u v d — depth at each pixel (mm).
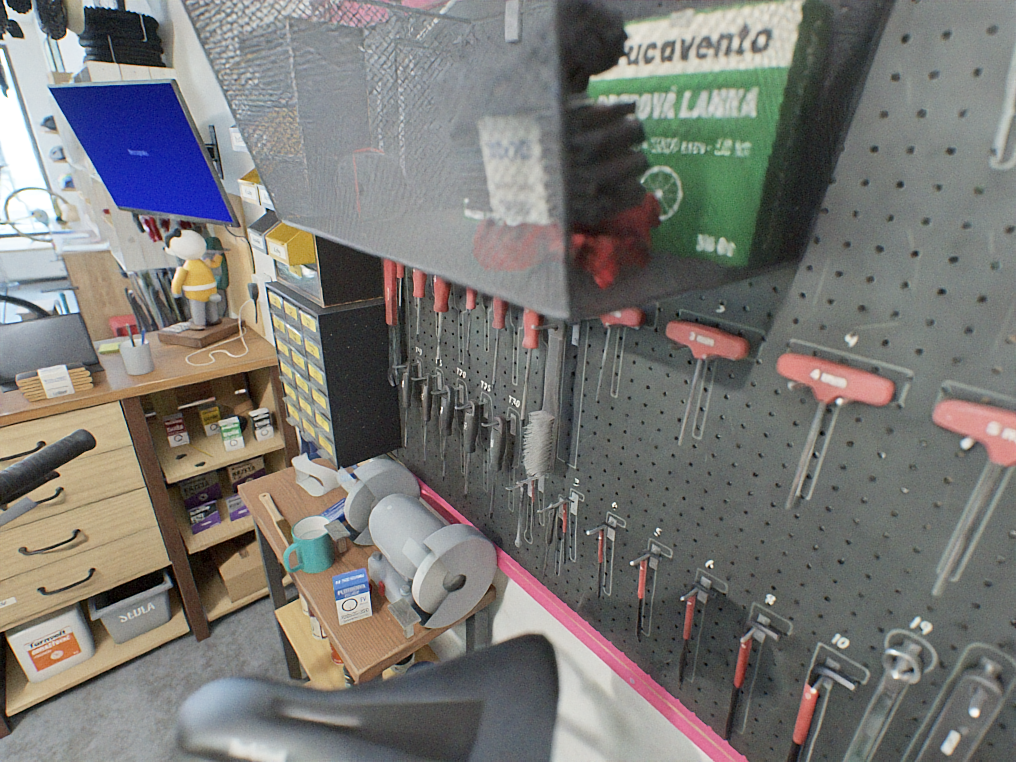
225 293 2080
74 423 1557
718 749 703
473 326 912
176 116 1500
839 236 456
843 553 523
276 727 322
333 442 1147
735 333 551
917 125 399
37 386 1501
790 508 554
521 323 812
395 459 1309
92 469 1627
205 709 339
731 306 547
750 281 525
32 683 1797
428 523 1018
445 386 970
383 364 1157
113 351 1849
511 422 896
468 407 924
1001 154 368
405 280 1052
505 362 868
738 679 631
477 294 880
